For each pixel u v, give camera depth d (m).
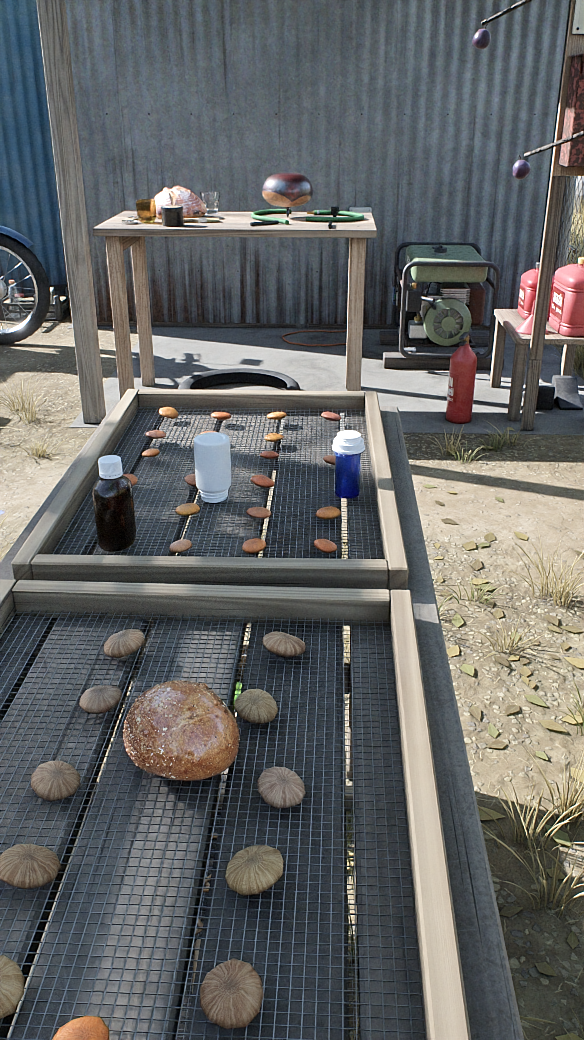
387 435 1.426
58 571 0.968
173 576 0.967
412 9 4.426
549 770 1.783
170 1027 0.520
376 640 0.888
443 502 2.961
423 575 1.008
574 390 3.894
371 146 4.717
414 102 4.621
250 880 0.583
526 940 1.423
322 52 4.531
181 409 1.519
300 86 4.610
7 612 0.904
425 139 4.698
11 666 0.832
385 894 0.605
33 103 5.333
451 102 4.606
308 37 4.506
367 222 3.536
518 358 3.575
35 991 0.539
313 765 0.708
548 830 1.627
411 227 4.883
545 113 4.612
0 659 0.858
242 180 4.827
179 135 4.730
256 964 0.556
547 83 4.554
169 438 1.389
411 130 4.682
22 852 0.602
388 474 1.191
